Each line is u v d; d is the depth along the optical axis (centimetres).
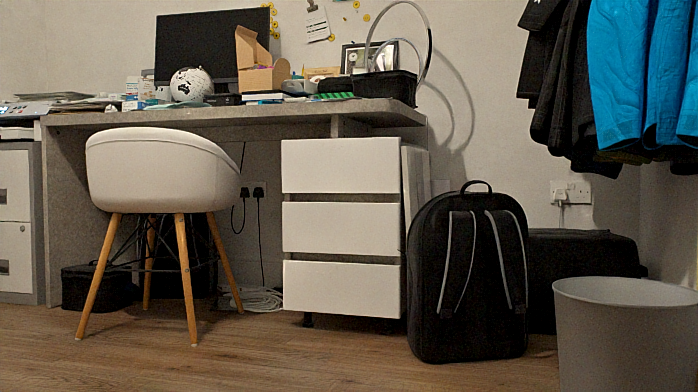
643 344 91.1
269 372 142.7
